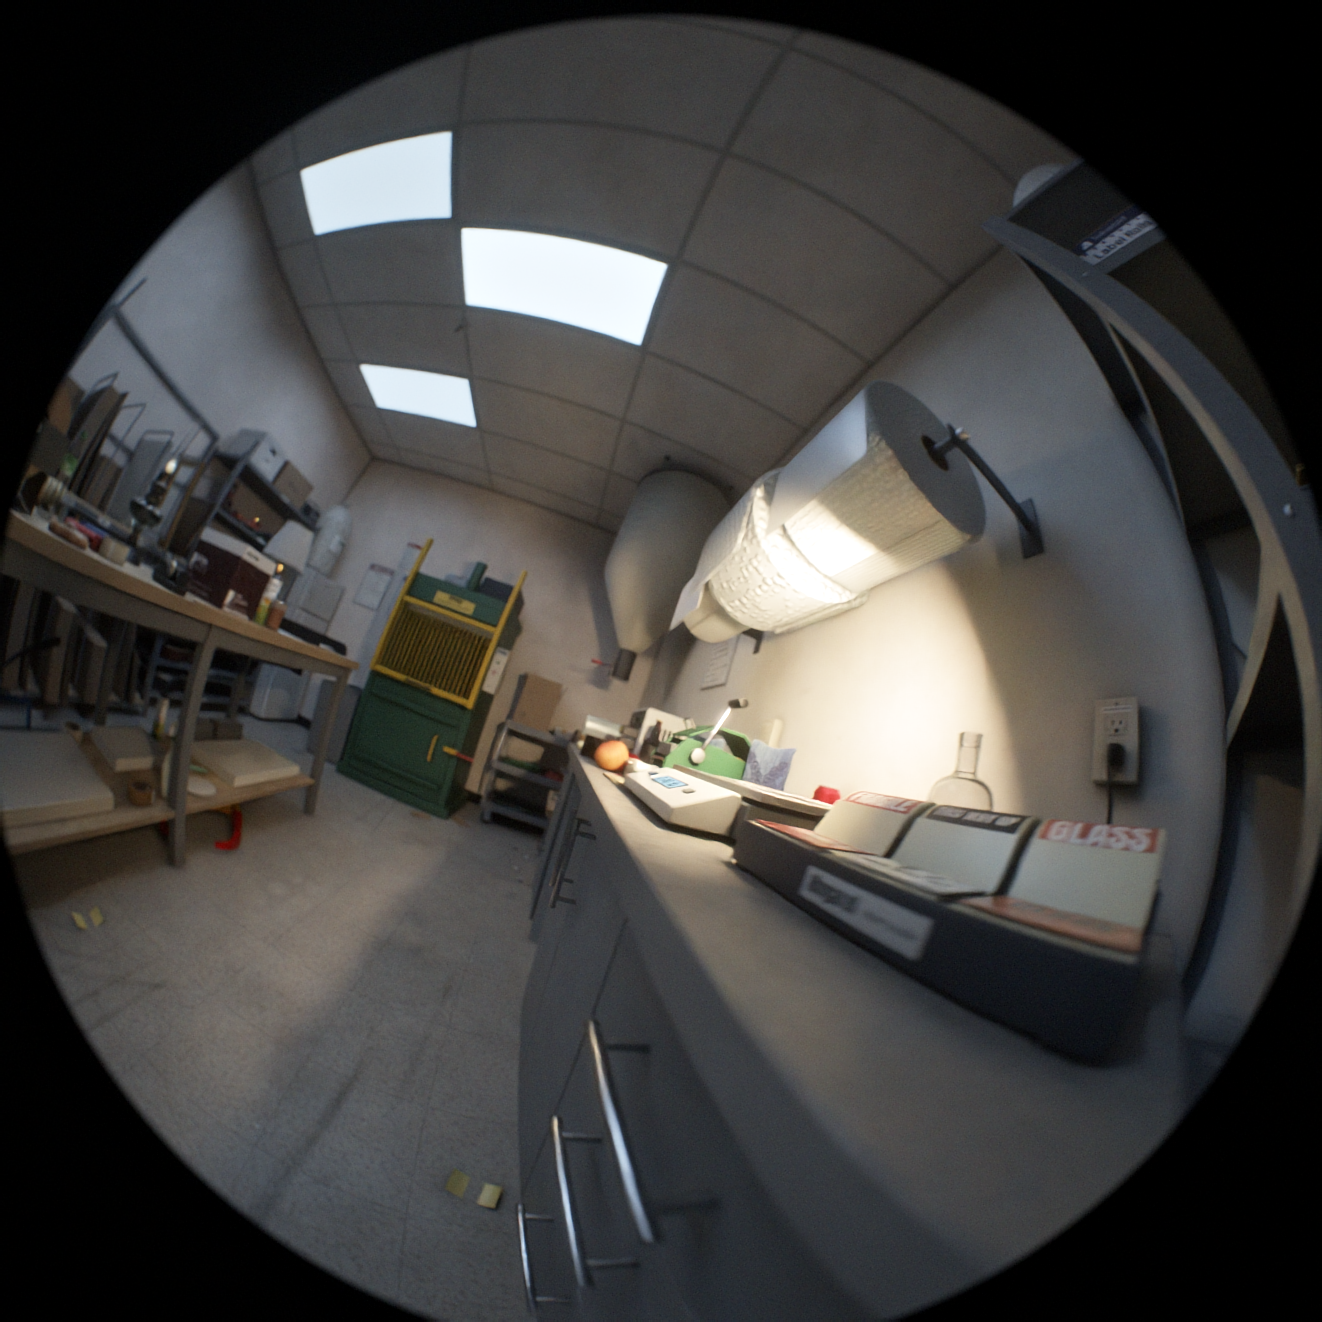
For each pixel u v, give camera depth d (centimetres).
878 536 55.5
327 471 234.0
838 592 82.4
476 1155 28.5
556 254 95.1
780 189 49.9
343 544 260.0
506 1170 27.3
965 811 24.6
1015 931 9.3
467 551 320.6
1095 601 33.3
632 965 26.2
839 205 49.0
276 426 144.4
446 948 101.3
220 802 67.6
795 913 22.3
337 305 98.8
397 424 237.4
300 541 127.7
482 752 309.5
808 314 107.1
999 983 8.5
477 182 46.2
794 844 26.8
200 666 54.5
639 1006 21.9
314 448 200.9
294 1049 28.5
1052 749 37.6
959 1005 9.8
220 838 70.2
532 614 334.4
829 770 90.4
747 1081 7.4
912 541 52.3
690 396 179.8
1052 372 34.8
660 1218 6.3
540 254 94.6
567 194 61.3
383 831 166.4
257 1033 24.3
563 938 55.7
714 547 100.1
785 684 126.8
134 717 65.8
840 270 79.2
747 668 161.2
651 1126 12.7
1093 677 32.7
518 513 338.3
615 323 137.2
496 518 331.3
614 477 276.6
